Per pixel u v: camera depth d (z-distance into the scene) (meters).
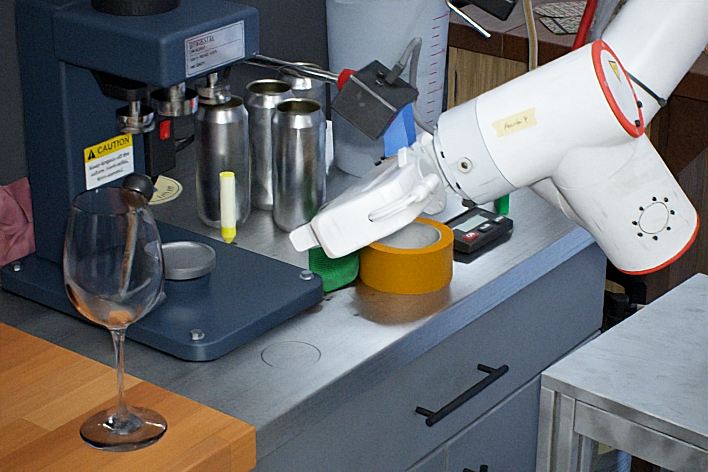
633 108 1.194
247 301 1.716
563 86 1.163
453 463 1.879
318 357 1.645
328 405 1.603
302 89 2.011
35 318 1.724
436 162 1.281
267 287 1.748
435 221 1.851
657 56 1.294
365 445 1.705
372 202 1.170
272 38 2.432
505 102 1.187
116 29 1.593
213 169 1.916
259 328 1.683
